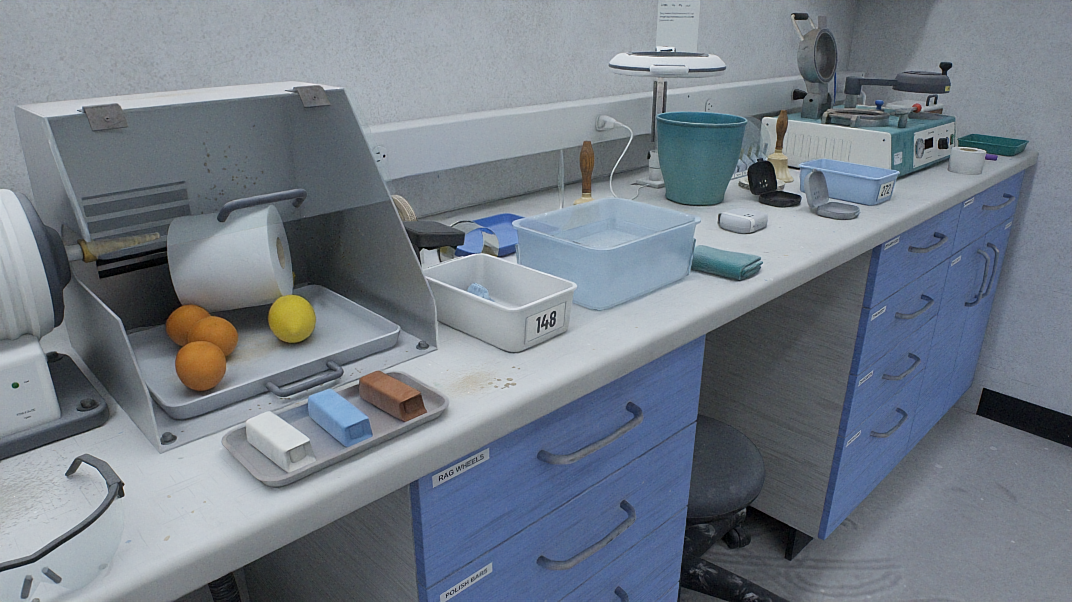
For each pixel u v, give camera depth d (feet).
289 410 2.309
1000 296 7.593
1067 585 5.621
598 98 5.257
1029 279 7.349
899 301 5.314
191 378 2.377
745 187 5.276
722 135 4.589
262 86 2.881
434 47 4.280
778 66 7.046
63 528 1.833
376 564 2.783
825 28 5.899
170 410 2.268
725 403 5.999
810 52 5.814
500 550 2.767
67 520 1.863
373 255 2.970
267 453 2.107
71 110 2.272
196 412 2.309
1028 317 7.447
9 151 2.959
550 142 4.823
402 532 2.541
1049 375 7.438
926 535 6.210
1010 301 7.534
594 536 3.216
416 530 2.468
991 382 7.881
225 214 2.286
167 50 3.282
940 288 5.999
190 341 2.598
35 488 1.985
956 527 6.300
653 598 3.807
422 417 2.273
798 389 5.469
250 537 1.872
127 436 2.238
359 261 3.067
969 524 6.335
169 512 1.902
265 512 1.911
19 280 2.049
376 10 3.954
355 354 2.681
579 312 3.168
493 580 2.789
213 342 2.585
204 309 2.751
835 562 5.918
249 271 2.744
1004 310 7.600
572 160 5.375
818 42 6.083
